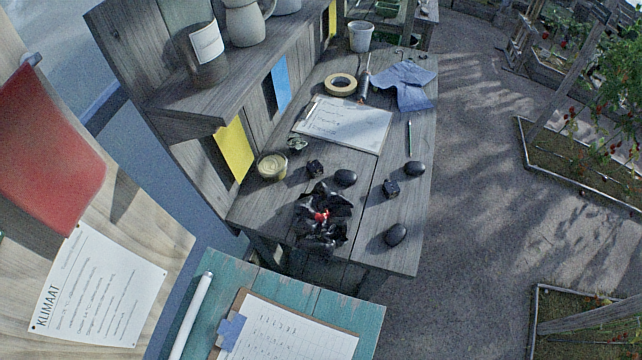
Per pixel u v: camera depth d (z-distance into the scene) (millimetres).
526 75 2581
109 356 383
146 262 484
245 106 694
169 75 405
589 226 1561
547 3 2736
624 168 1811
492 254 1524
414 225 718
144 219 461
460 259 1523
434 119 934
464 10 3536
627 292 1213
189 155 529
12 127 149
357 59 1152
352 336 571
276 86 777
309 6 531
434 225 1652
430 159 836
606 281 1305
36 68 182
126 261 426
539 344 1147
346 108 960
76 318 308
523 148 1932
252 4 376
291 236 713
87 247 332
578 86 2273
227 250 1604
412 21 1119
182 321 591
